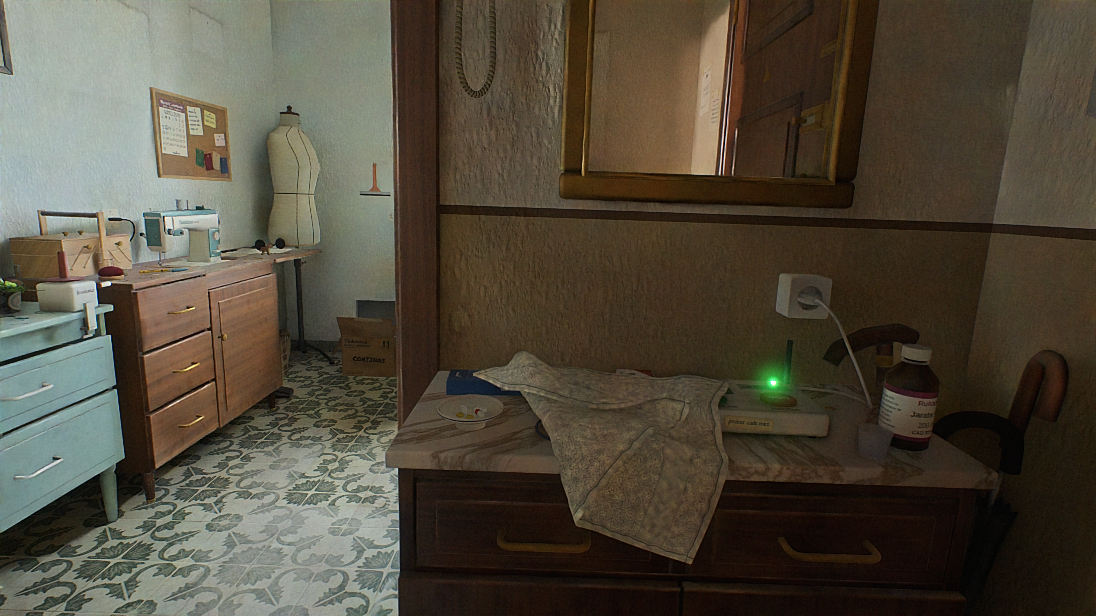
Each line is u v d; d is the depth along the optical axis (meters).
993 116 0.834
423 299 0.880
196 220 2.322
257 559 1.607
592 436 0.632
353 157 3.482
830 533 0.633
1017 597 0.796
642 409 0.724
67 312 1.553
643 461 0.610
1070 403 0.726
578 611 0.641
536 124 0.842
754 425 0.677
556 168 0.854
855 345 0.817
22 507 1.411
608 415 0.676
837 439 0.686
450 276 0.887
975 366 0.889
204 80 2.732
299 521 1.798
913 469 0.614
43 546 1.631
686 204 0.862
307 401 2.825
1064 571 0.726
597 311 0.895
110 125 2.164
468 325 0.901
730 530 0.634
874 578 0.648
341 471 2.129
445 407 0.696
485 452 0.618
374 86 3.403
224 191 2.930
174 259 2.457
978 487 0.615
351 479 2.072
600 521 0.613
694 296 0.889
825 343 0.902
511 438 0.657
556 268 0.883
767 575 0.649
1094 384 0.695
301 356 3.587
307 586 1.504
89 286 1.590
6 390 1.359
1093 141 0.707
